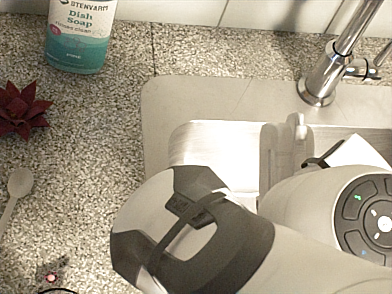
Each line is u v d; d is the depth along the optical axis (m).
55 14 0.898
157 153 0.954
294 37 1.093
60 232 0.881
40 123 0.929
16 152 0.917
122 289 0.863
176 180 0.542
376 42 1.120
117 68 1.005
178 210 0.478
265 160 0.769
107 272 0.869
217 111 1.002
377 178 0.533
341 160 0.677
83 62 0.962
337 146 0.685
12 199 0.881
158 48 1.034
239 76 1.040
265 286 0.365
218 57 1.048
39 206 0.890
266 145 0.768
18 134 0.923
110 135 0.955
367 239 0.518
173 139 0.995
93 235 0.887
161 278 0.430
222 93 1.018
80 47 0.937
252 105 1.018
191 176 0.545
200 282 0.383
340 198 0.524
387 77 1.093
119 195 0.918
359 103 1.057
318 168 0.668
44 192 0.900
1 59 0.975
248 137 1.032
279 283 0.361
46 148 0.928
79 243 0.879
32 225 0.878
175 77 1.014
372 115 1.052
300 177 0.644
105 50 0.956
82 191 0.911
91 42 0.929
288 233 0.392
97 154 0.938
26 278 0.847
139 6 1.024
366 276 0.337
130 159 0.944
